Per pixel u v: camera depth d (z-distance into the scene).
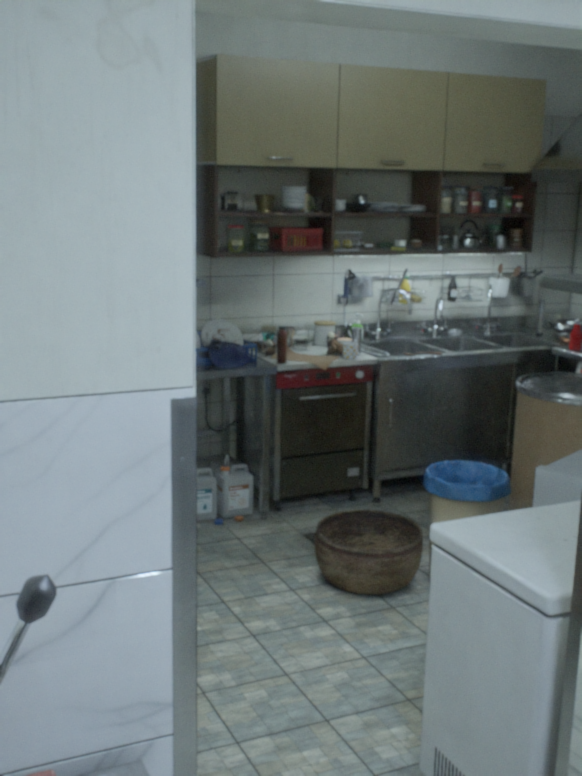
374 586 4.163
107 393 1.411
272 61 4.963
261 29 5.239
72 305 1.359
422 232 5.778
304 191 5.300
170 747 1.586
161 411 1.451
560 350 5.524
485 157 5.649
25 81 1.268
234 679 3.505
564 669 2.364
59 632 1.457
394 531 4.559
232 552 4.685
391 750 3.091
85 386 1.392
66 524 1.425
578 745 2.214
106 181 1.342
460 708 2.688
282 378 5.035
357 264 5.809
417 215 5.564
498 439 5.721
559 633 2.329
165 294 1.414
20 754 1.473
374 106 5.268
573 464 3.799
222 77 4.868
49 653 1.458
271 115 5.024
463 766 2.697
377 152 5.337
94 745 1.525
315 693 3.422
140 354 1.418
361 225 5.758
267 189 5.450
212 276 5.428
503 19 1.560
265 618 3.994
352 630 3.904
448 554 2.704
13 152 1.281
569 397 4.181
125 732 1.544
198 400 5.553
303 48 5.366
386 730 3.202
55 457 1.396
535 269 6.391
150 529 1.486
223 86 4.880
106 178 1.341
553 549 2.587
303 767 2.992
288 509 5.307
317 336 5.570
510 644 2.451
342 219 5.695
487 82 5.544
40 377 1.361
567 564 2.487
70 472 1.411
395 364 5.250
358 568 4.132
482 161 5.646
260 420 5.270
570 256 6.501
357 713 3.303
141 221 1.375
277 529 5.003
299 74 5.042
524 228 5.988
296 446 5.162
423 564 4.589
